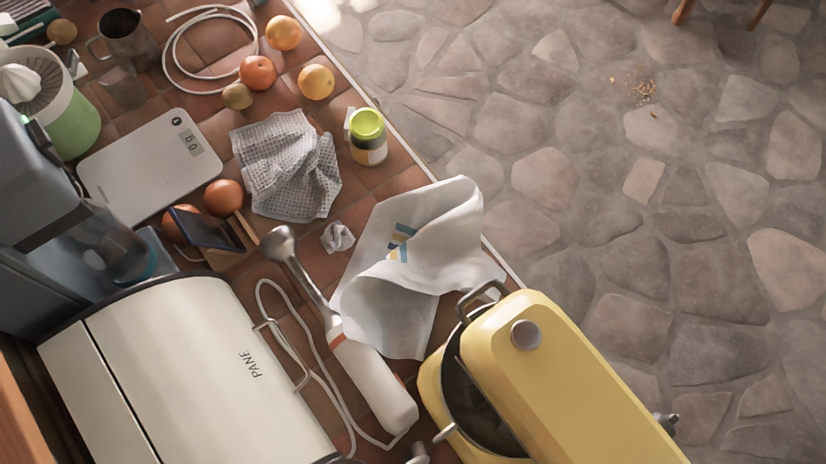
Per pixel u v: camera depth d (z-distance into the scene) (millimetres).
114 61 1193
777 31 2378
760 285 1999
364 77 2283
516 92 2262
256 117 1149
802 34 2374
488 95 2258
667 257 2030
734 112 2239
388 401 905
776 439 1822
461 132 2198
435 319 1010
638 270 2013
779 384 1881
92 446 760
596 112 2234
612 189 2122
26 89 974
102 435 765
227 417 801
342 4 2408
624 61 2317
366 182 1101
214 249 960
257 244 1033
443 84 2273
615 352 1913
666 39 2357
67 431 849
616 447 614
